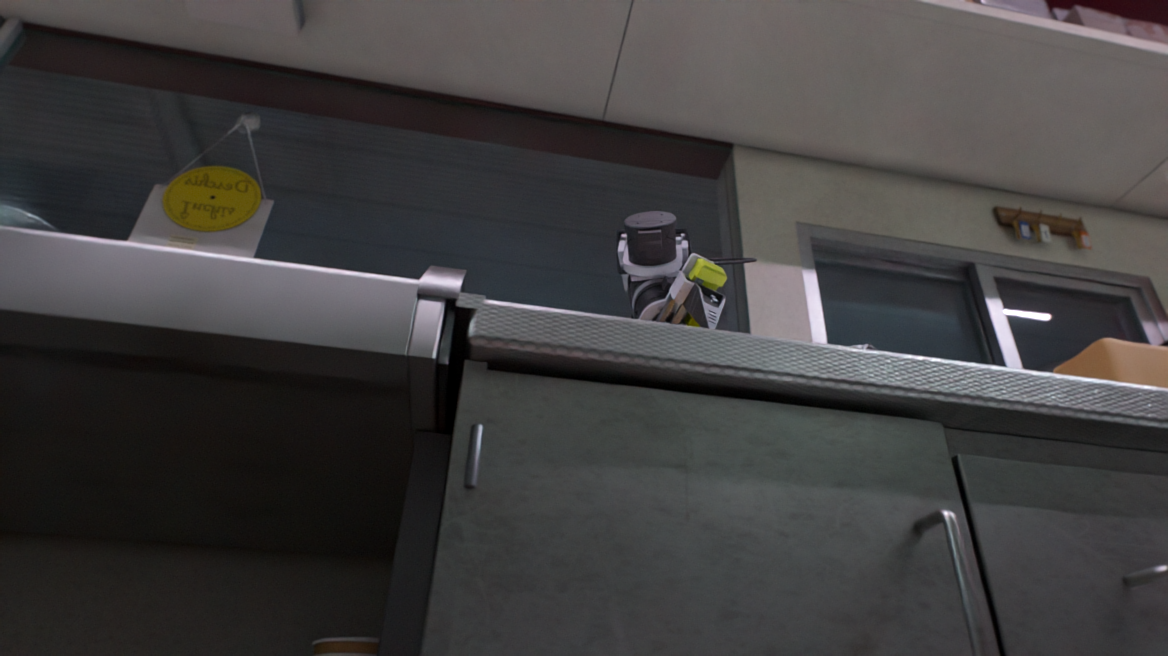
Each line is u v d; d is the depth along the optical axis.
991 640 0.489
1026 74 1.399
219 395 0.542
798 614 0.472
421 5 1.302
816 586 0.484
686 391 0.555
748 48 1.364
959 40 1.339
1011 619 0.499
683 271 0.730
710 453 0.519
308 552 0.974
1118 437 0.608
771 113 1.494
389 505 0.750
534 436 0.499
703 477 0.509
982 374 0.575
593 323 0.527
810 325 1.350
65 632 0.873
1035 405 0.571
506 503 0.471
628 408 0.525
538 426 0.504
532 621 0.437
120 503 0.764
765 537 0.495
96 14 1.331
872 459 0.544
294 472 0.675
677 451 0.515
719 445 0.524
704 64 1.396
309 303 0.490
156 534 0.860
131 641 0.882
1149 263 1.641
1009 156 1.580
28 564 0.902
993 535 0.531
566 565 0.458
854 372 0.551
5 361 0.503
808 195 1.533
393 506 0.753
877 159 1.596
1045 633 0.499
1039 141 1.542
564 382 0.526
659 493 0.496
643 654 0.440
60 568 0.907
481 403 0.504
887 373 0.557
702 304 0.681
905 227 1.541
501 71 1.420
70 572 0.907
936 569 0.508
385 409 0.556
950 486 0.545
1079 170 1.611
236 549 0.958
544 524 0.469
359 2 1.300
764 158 1.566
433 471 0.570
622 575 0.462
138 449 0.635
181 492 0.730
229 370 0.508
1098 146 1.550
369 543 0.873
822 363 0.549
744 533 0.493
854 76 1.412
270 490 0.719
